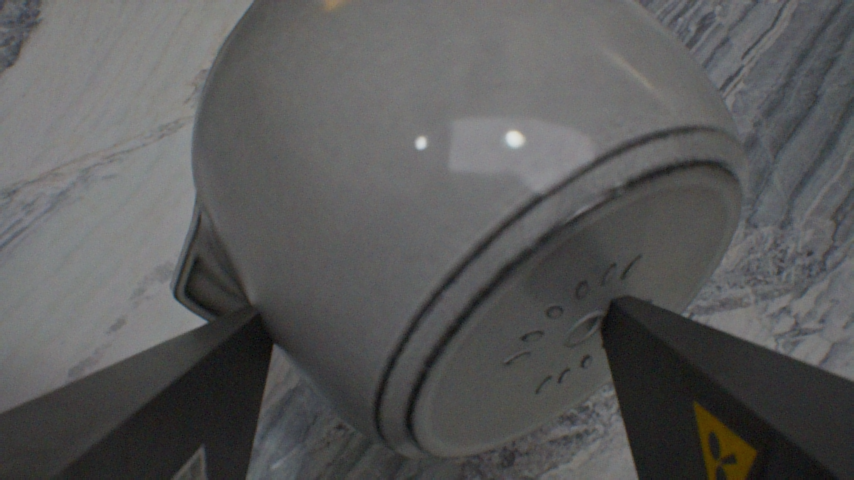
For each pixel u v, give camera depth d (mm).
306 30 125
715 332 110
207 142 143
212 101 141
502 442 164
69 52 330
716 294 326
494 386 137
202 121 145
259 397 138
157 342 293
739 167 131
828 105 365
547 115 104
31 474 66
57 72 326
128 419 81
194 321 297
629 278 136
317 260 115
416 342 110
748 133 355
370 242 108
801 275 334
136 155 318
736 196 134
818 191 349
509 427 161
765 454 73
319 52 121
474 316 108
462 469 290
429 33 113
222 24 343
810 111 363
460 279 104
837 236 342
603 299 136
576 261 116
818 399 78
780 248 337
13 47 328
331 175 112
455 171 104
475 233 103
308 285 118
